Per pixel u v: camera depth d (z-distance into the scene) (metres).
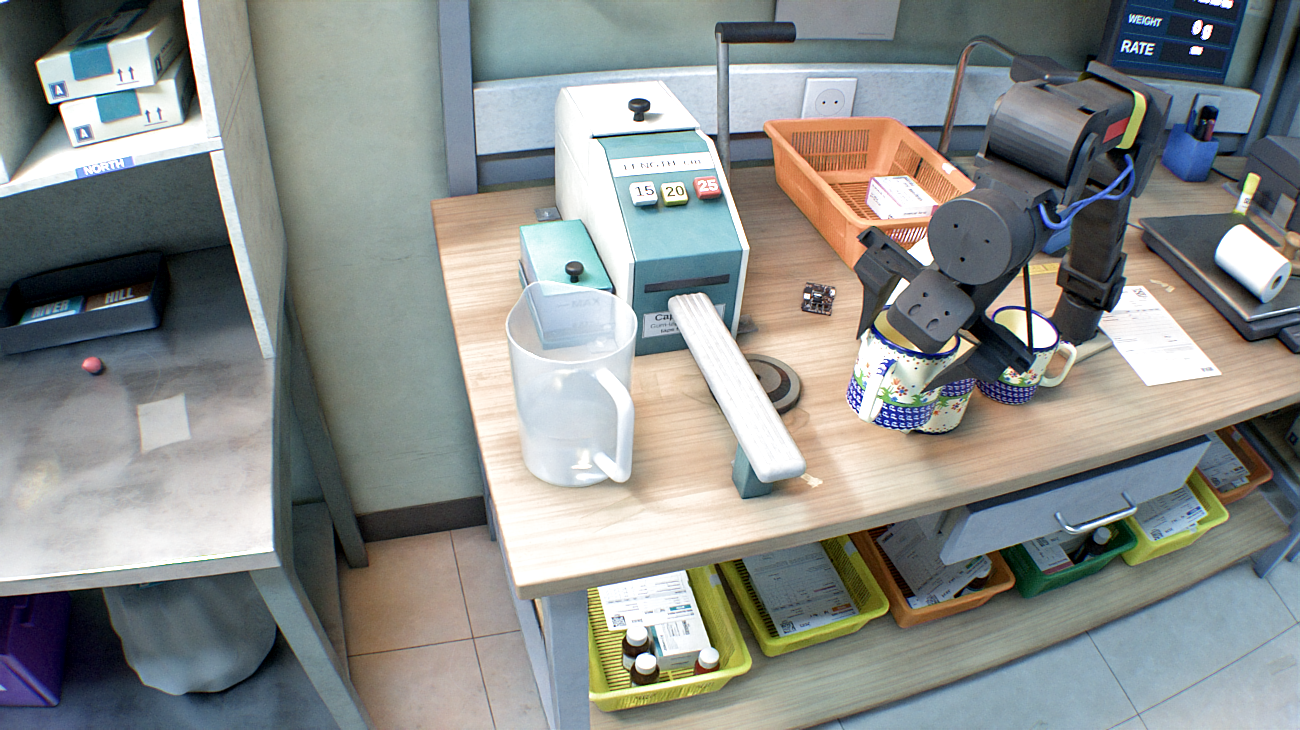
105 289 1.106
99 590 1.402
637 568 0.774
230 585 1.207
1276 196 1.379
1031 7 1.326
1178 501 1.611
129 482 0.843
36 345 0.993
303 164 1.190
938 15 1.299
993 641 1.460
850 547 1.506
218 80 0.797
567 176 1.120
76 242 1.107
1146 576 1.569
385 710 1.486
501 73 1.188
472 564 1.767
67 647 1.293
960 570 1.473
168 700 1.251
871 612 1.399
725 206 0.938
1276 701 1.480
